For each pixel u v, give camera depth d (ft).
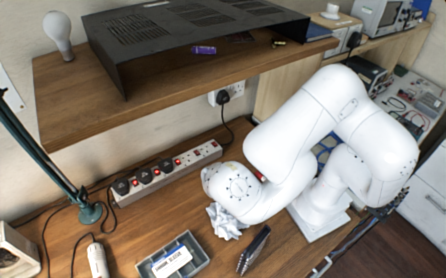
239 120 3.367
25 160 1.898
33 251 1.826
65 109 1.070
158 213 2.316
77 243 2.043
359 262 4.230
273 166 1.101
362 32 2.772
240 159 2.846
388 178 1.063
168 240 2.129
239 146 3.001
